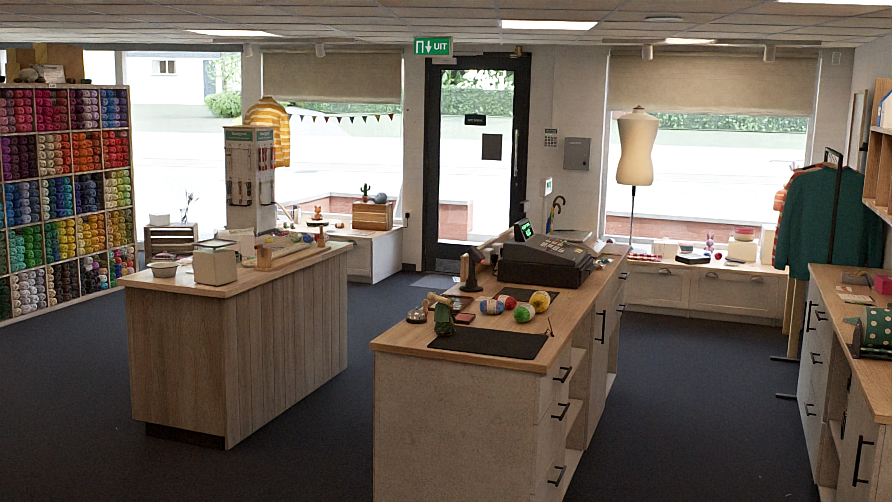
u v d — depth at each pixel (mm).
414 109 8025
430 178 8095
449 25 5566
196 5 4453
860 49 6354
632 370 5448
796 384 5237
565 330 3117
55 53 6604
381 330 6231
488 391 2811
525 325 3173
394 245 8118
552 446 3070
